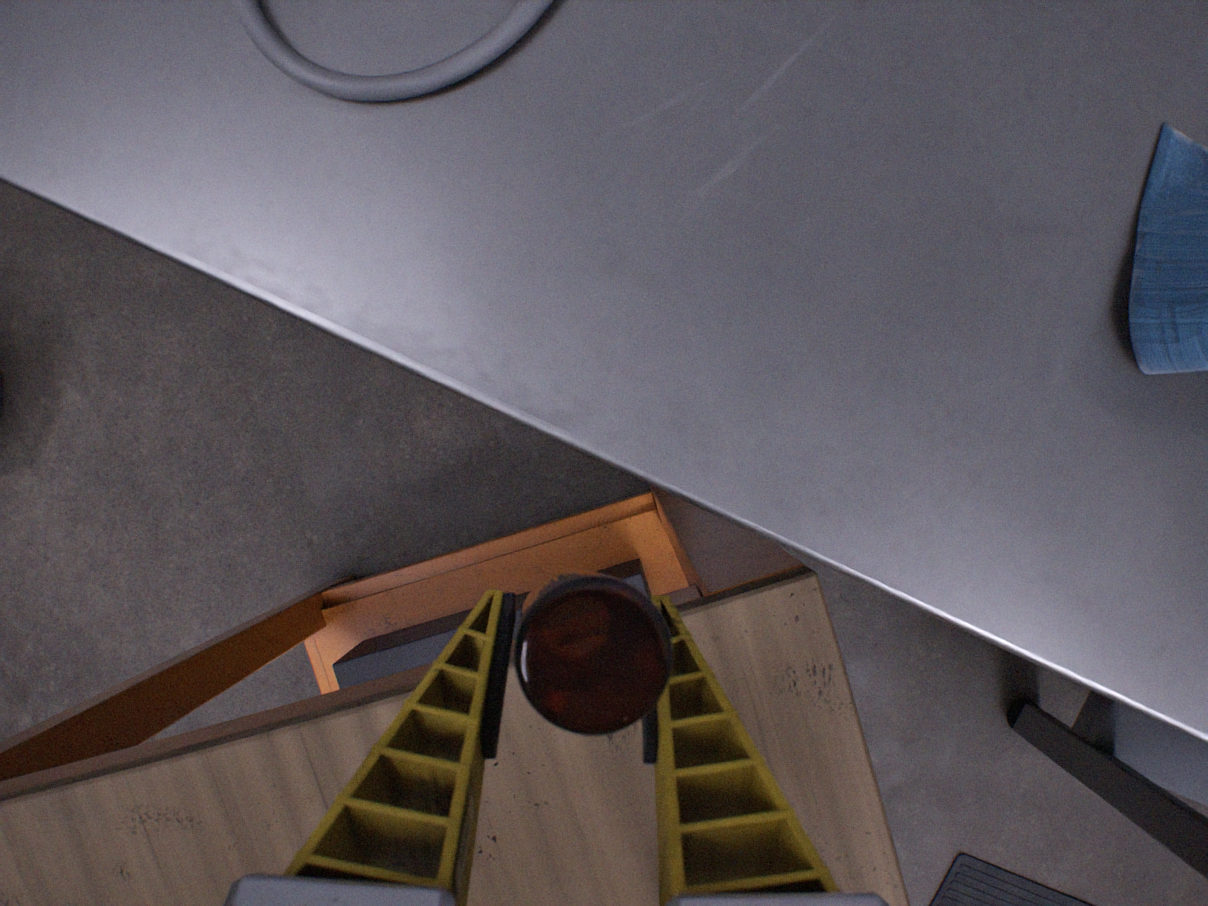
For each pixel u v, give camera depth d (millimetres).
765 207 247
